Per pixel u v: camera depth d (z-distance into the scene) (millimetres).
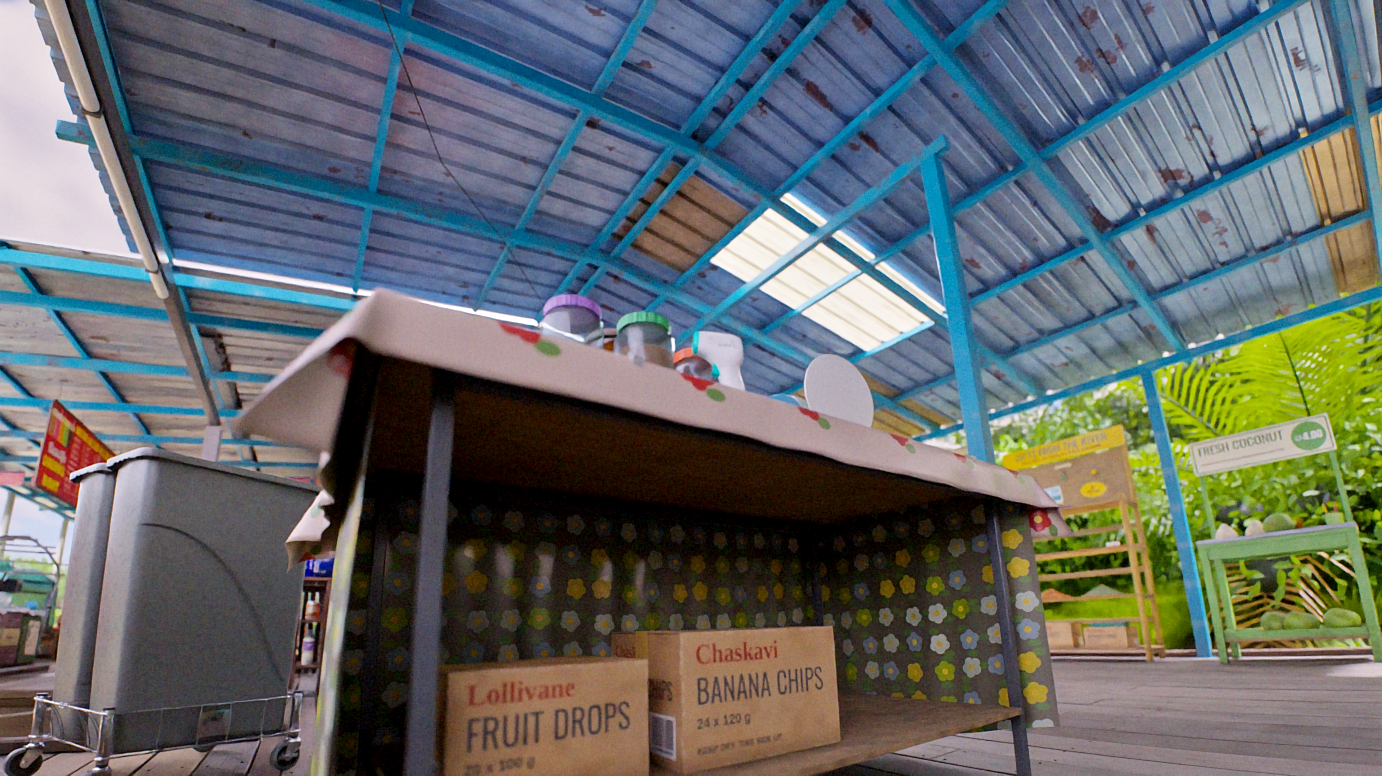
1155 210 3024
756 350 4899
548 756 711
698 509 1647
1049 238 3356
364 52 2204
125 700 1226
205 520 1418
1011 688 1307
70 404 4719
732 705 901
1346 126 2345
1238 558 3633
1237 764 1265
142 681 1259
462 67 2369
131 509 1318
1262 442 3594
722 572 1752
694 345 962
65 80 2059
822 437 919
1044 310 4023
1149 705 2143
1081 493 4536
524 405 841
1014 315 4112
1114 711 2081
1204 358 14623
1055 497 4707
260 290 3560
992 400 5401
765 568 1864
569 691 748
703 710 869
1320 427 3341
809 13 2275
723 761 870
